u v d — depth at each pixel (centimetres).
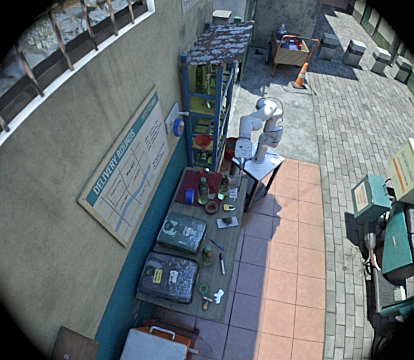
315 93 389.6
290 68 442.8
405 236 157.1
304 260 213.2
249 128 118.8
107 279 89.9
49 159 48.8
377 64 448.0
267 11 425.7
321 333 174.0
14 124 38.6
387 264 171.5
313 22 418.9
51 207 52.3
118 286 102.4
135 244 114.9
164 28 91.7
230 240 146.1
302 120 340.6
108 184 75.6
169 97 118.9
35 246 48.6
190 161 195.1
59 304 60.0
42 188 48.3
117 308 105.2
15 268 42.7
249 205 228.3
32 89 42.1
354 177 276.5
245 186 172.0
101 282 85.0
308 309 186.4
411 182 153.4
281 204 250.5
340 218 241.1
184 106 144.9
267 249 219.5
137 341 102.2
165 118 120.0
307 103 369.0
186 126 160.0
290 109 356.4
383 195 181.1
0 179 36.6
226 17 167.4
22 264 44.8
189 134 166.3
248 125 118.4
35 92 43.1
